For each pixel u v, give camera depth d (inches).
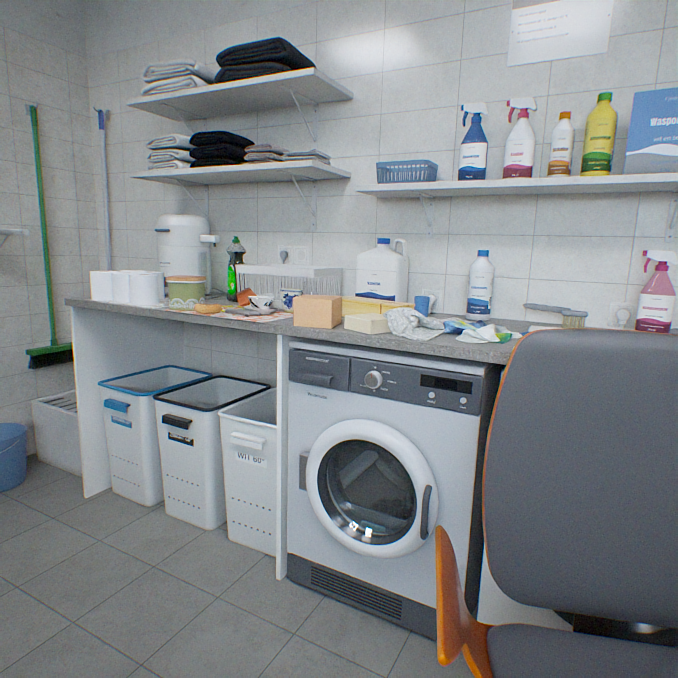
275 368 90.13
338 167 77.76
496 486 36.68
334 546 60.16
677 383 34.51
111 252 107.25
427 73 68.89
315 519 60.96
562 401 35.81
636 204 59.36
